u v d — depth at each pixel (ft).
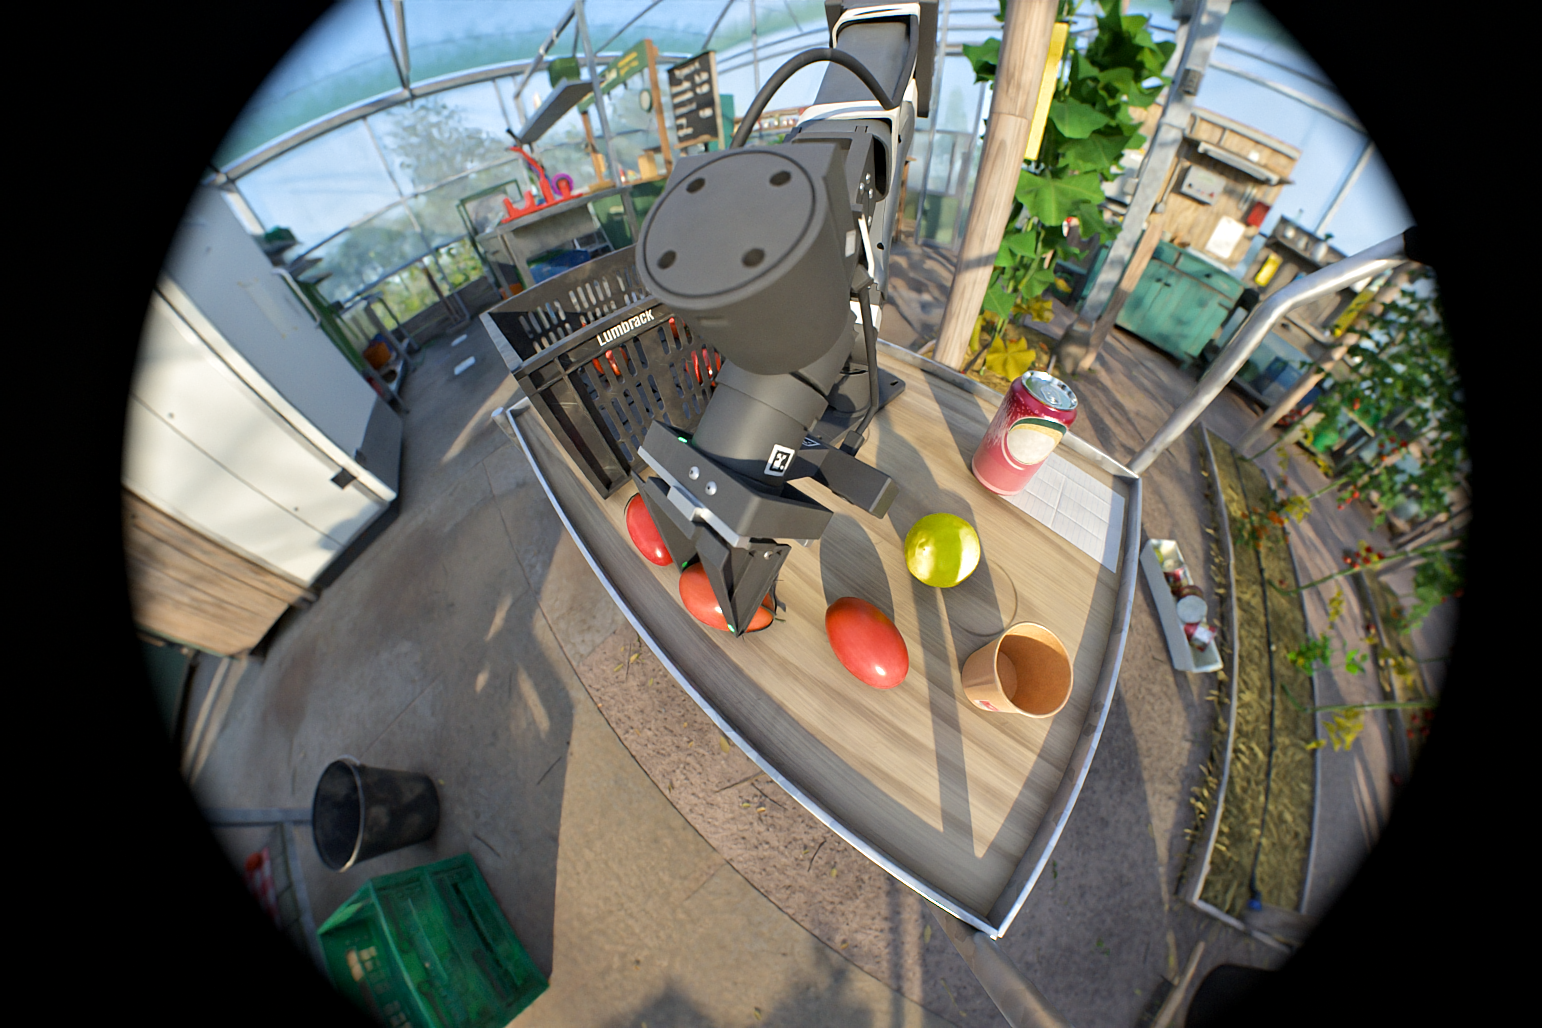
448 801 1.560
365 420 3.239
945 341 2.287
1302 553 2.499
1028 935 1.082
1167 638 2.281
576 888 1.370
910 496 1.042
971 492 1.045
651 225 0.258
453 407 5.246
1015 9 0.579
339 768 1.014
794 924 1.344
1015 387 0.791
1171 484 3.516
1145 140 1.091
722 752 2.120
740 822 1.806
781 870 1.592
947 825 0.509
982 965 0.247
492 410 4.964
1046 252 2.880
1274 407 2.810
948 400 1.341
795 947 1.235
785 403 0.481
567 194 3.442
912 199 9.837
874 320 0.855
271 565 1.782
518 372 0.602
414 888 0.757
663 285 0.257
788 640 0.789
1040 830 0.460
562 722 2.168
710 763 2.066
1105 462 1.083
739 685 0.724
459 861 1.192
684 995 0.957
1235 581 2.387
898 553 0.924
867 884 1.506
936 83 6.015
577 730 2.142
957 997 0.880
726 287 0.243
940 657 0.744
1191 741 1.650
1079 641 0.724
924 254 9.783
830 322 0.354
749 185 0.233
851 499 0.663
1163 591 2.426
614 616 2.774
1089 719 0.585
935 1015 0.815
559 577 2.993
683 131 6.661
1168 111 1.588
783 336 0.323
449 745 1.864
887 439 1.197
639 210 8.847
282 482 1.783
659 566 0.914
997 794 0.534
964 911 0.359
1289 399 2.511
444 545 3.199
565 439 0.795
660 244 0.256
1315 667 1.528
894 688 0.708
